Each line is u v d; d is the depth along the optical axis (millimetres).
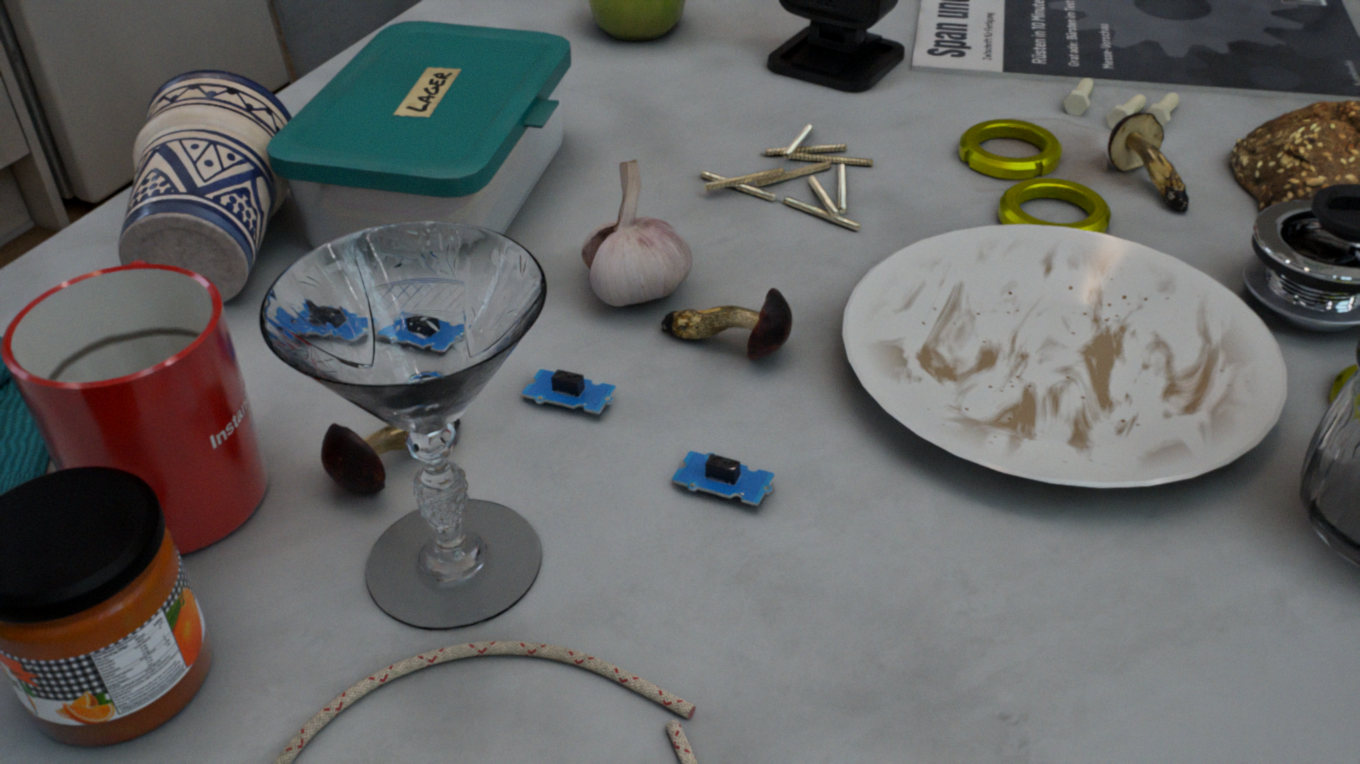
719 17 929
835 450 564
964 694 462
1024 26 898
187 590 453
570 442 571
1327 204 619
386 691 467
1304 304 619
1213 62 849
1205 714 454
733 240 698
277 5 1124
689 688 466
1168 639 480
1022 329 624
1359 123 702
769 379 604
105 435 471
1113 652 476
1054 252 657
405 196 667
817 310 646
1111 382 592
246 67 2321
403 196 667
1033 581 503
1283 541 518
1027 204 722
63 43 1956
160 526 430
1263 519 528
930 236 698
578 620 491
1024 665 471
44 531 422
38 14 1904
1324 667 469
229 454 509
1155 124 737
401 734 452
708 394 596
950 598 497
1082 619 488
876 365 584
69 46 1967
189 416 483
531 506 540
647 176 753
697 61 873
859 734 449
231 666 477
